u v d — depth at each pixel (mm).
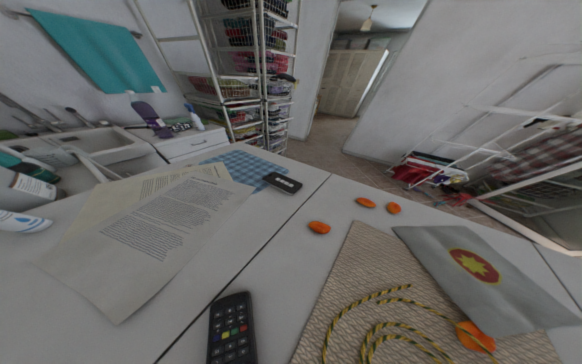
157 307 160
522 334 157
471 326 153
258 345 142
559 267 222
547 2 898
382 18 2650
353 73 3879
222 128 1114
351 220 273
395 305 171
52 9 628
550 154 1187
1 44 594
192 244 218
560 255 239
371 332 149
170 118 1212
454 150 1681
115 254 201
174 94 1136
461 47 1170
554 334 160
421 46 1271
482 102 1317
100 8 707
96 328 144
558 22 922
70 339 138
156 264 193
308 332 149
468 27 1093
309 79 1960
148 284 175
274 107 1287
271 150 1899
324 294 175
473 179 1790
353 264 206
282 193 324
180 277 183
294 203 301
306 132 2687
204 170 377
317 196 322
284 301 170
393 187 1796
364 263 208
